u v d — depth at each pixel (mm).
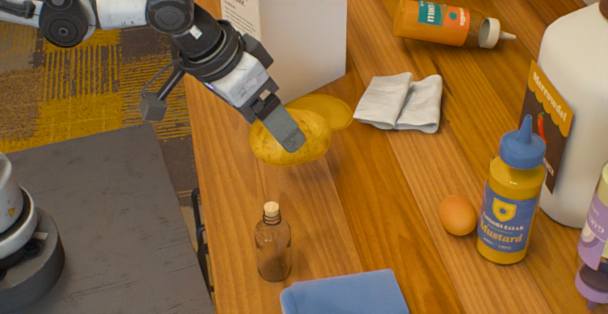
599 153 851
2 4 748
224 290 875
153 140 1218
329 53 1134
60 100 2680
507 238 858
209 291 1055
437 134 1072
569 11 1196
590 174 872
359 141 1065
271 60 877
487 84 1156
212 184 1007
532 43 1236
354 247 918
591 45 825
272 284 879
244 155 1049
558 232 928
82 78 2776
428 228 939
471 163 1025
